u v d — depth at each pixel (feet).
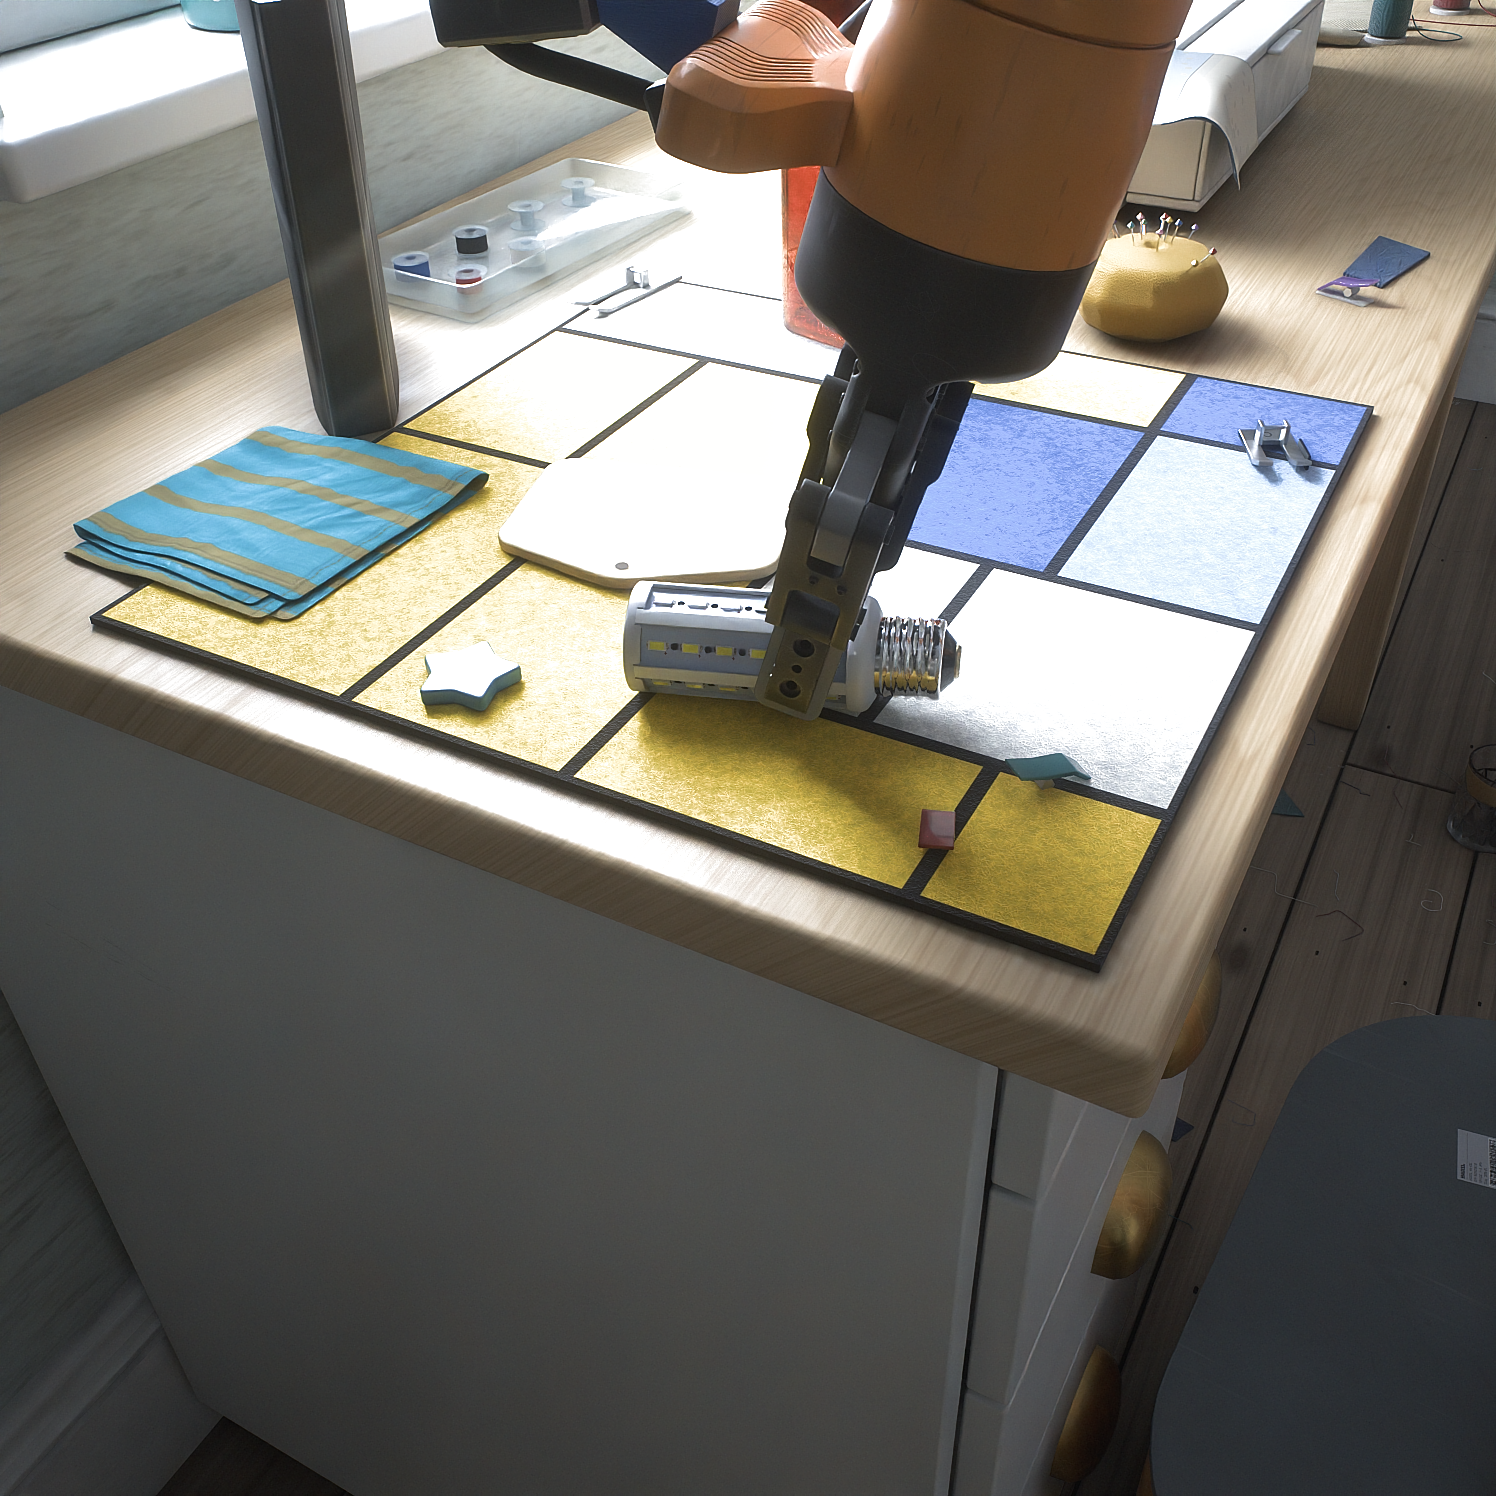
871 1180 1.613
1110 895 1.349
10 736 2.017
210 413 2.229
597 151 3.237
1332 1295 2.625
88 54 2.518
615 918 1.463
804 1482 2.103
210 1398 3.323
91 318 2.447
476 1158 2.040
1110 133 1.117
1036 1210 1.620
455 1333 2.422
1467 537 6.598
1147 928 1.332
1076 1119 1.677
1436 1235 2.715
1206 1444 2.421
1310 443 2.044
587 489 1.949
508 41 1.213
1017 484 1.970
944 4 1.075
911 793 1.470
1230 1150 4.055
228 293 2.685
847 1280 1.750
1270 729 1.558
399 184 2.993
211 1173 2.555
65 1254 3.000
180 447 2.141
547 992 1.720
